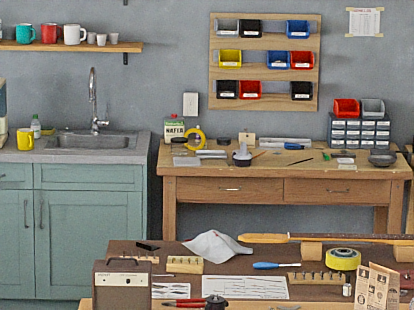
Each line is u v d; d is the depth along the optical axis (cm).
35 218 575.2
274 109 607.1
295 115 609.8
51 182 570.5
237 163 562.5
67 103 607.3
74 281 584.9
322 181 566.7
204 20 596.4
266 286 418.9
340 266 432.8
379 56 601.9
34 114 588.6
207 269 434.1
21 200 572.7
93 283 384.4
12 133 600.2
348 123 596.0
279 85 603.0
